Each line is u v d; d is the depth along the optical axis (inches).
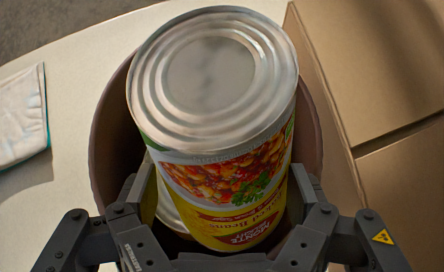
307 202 5.37
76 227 4.63
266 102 5.03
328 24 10.91
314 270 3.91
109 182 9.28
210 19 6.26
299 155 10.36
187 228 8.02
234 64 5.55
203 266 4.12
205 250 12.28
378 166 9.34
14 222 13.96
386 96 10.08
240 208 6.06
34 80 15.88
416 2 11.49
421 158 9.41
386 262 3.89
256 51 5.61
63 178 14.73
